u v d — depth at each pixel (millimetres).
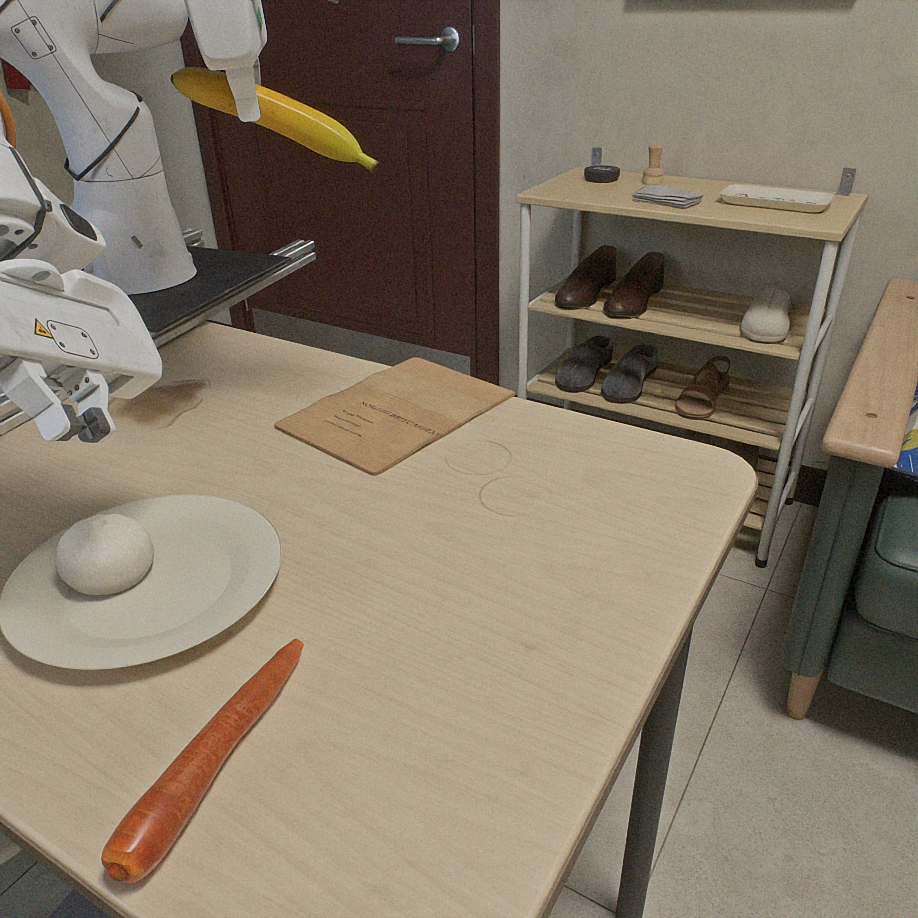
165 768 454
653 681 503
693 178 1724
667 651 525
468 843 411
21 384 464
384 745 464
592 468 720
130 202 1000
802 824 1216
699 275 1834
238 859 406
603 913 1106
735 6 1554
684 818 1228
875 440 1050
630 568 598
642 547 619
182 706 492
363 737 469
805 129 1588
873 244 1619
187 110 2418
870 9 1447
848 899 1116
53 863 412
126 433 793
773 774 1292
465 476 713
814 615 1217
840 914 1099
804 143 1600
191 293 1039
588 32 1717
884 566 1106
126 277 1030
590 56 1738
